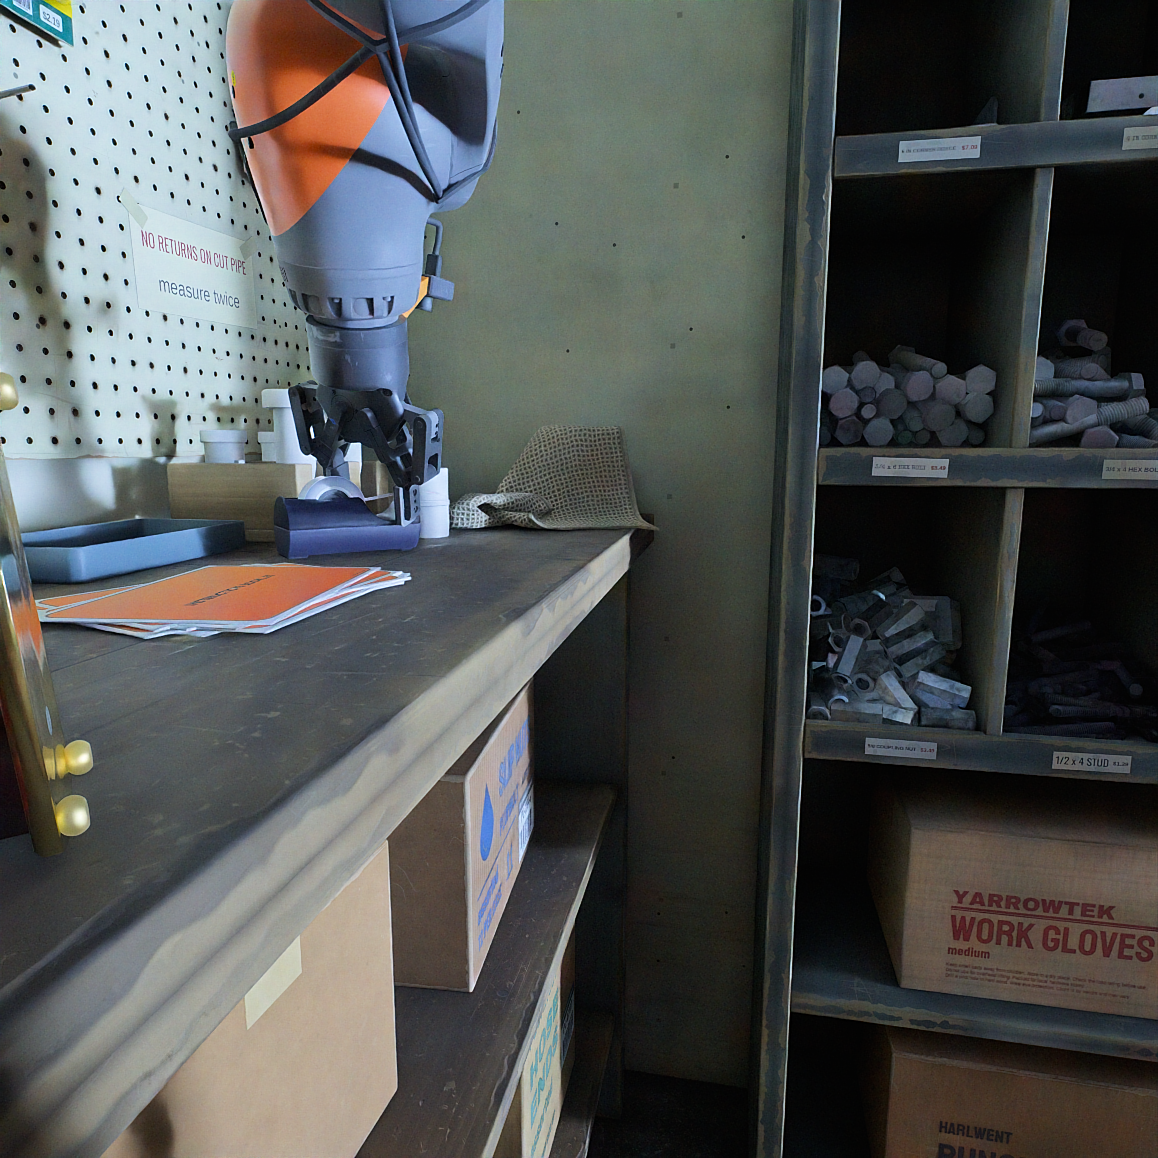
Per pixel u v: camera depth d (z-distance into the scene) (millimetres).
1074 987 866
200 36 859
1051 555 1036
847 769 1133
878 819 1059
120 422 767
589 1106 1008
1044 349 1000
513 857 853
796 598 819
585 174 1090
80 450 722
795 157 839
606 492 966
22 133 653
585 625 1087
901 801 930
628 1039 1288
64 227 697
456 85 514
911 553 1070
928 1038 936
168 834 193
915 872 880
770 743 930
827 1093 1128
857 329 1040
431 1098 580
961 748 810
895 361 964
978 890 870
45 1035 135
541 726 1124
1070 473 750
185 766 233
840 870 1155
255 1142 425
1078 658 877
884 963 948
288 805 210
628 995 1275
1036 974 872
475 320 1152
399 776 276
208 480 764
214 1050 390
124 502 805
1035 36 733
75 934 153
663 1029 1272
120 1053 152
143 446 798
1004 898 866
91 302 728
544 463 958
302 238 530
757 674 1152
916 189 801
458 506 853
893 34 979
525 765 910
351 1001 515
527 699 912
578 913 1159
